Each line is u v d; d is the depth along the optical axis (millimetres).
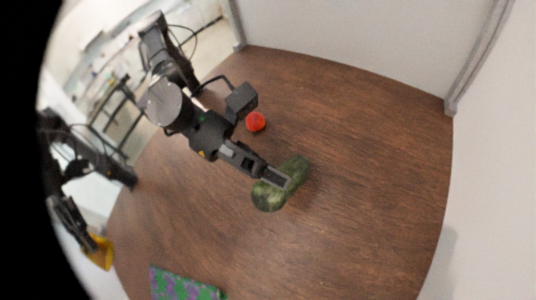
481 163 255
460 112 432
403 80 569
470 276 133
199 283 220
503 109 219
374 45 520
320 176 397
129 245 217
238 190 375
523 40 150
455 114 463
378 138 450
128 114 1631
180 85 212
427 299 182
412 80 548
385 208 345
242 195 369
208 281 232
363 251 294
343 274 267
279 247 302
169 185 368
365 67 610
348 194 369
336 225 330
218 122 217
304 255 293
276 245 304
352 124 478
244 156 189
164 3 2068
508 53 207
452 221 273
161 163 409
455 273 169
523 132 150
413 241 294
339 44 582
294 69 632
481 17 262
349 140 450
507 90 211
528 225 83
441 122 472
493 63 272
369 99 531
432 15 346
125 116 1613
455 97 465
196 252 271
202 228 311
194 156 428
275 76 613
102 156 221
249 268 268
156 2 1866
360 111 504
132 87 1896
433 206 334
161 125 141
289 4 522
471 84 389
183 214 324
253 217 339
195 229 306
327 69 623
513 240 96
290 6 527
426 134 450
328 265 280
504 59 224
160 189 357
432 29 377
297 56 685
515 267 67
